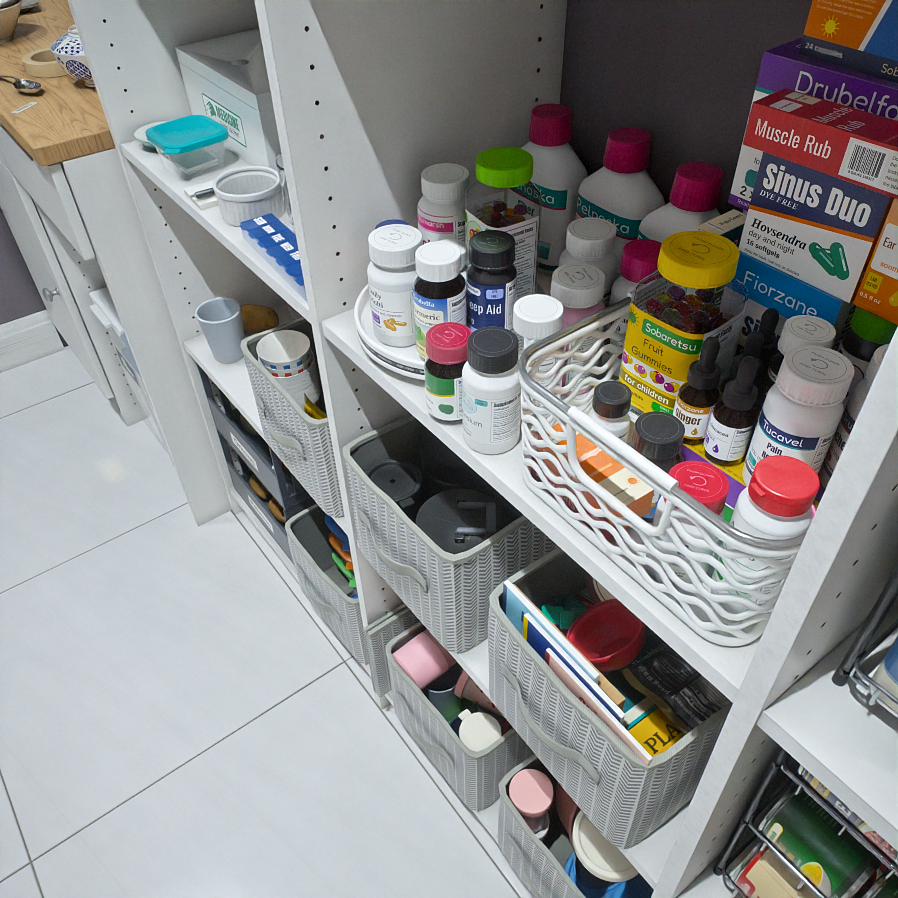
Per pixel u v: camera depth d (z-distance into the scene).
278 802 1.398
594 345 0.705
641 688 0.833
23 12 1.736
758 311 0.670
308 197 0.814
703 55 0.773
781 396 0.563
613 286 0.779
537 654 0.807
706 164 0.773
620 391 0.670
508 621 0.835
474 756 1.154
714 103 0.785
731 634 0.595
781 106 0.582
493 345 0.683
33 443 2.085
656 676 0.847
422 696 1.221
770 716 0.553
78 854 1.346
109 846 1.354
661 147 0.860
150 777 1.436
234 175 1.102
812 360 0.551
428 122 0.854
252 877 1.312
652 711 0.849
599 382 0.737
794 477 0.531
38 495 1.949
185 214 1.410
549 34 0.888
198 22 1.255
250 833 1.362
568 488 0.671
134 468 2.010
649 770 0.724
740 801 0.733
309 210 0.823
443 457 1.051
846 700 0.561
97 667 1.600
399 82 0.807
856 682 0.553
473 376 0.696
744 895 0.785
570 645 0.787
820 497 0.613
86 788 1.425
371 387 1.021
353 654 1.488
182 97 1.300
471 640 1.022
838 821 0.633
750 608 0.553
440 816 1.374
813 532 0.441
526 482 0.709
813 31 0.597
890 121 0.557
